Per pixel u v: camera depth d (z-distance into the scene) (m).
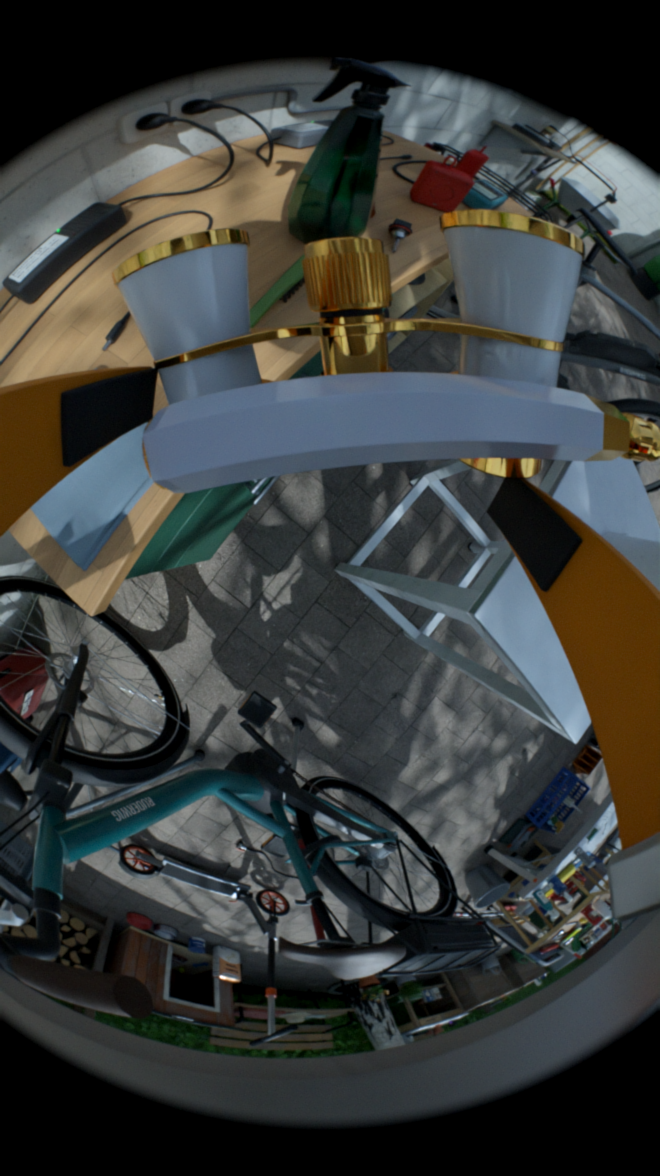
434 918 0.543
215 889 1.184
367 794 1.287
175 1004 0.732
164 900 1.245
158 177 0.174
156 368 0.052
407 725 1.309
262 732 1.202
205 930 1.327
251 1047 0.690
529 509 0.062
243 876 1.293
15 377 0.215
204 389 0.054
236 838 1.251
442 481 1.199
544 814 1.505
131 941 1.069
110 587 0.280
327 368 0.050
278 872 1.312
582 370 1.275
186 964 1.299
